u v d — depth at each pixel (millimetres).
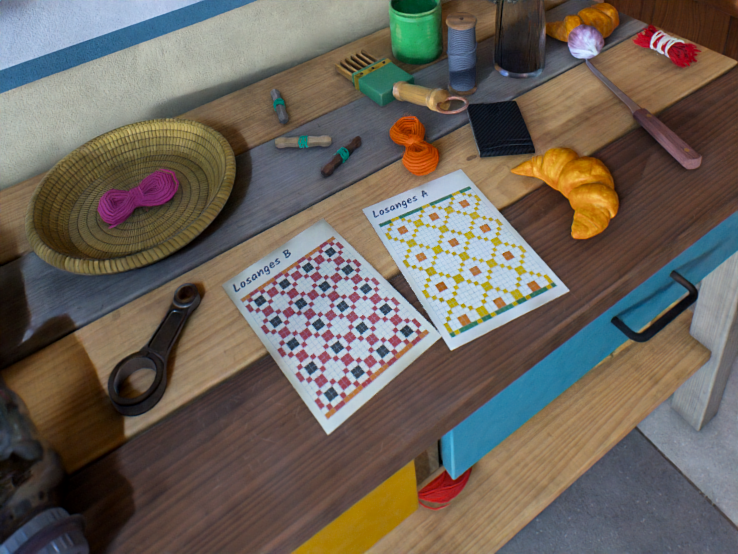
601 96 956
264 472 562
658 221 747
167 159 932
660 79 975
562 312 662
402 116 968
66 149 977
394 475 619
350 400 607
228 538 522
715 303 1088
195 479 564
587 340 742
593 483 1182
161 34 989
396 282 716
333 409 601
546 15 1174
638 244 723
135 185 892
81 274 735
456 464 683
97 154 926
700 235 753
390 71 1031
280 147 932
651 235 731
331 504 540
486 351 635
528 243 741
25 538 463
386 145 916
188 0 991
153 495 556
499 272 710
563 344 711
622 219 755
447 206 802
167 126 949
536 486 985
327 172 868
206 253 782
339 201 832
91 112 976
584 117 919
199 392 633
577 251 724
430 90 916
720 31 1246
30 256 811
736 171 799
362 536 632
